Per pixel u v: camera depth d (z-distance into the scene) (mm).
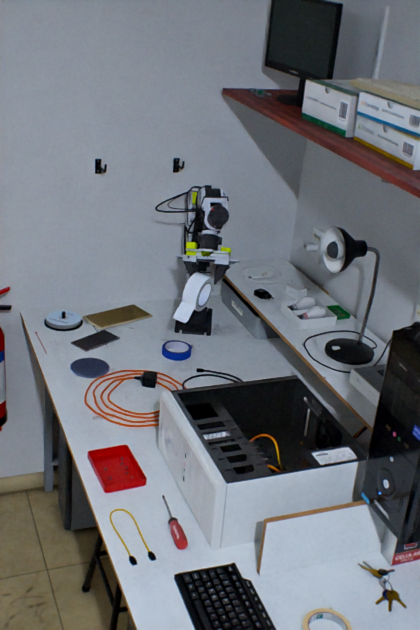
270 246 3108
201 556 1795
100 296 2939
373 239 2597
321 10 2367
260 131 2885
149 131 2737
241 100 2577
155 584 1706
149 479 2031
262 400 2207
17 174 2639
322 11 2363
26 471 3151
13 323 2862
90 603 2671
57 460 3126
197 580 1701
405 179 1809
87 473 2031
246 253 3083
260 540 1858
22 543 2900
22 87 2528
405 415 1597
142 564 1756
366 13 2531
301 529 1736
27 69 2510
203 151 2839
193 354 2659
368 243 2626
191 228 2774
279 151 2947
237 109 2817
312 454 1901
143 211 2856
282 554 1749
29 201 2693
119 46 2580
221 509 1772
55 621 2589
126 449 2125
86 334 2723
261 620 1615
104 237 2845
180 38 2639
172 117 2745
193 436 1901
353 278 2731
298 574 1770
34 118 2582
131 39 2584
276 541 1724
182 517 1909
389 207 2498
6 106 2535
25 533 2949
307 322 2551
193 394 2114
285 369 2620
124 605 2676
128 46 2591
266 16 2711
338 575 1778
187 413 1995
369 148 2064
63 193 2723
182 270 3015
